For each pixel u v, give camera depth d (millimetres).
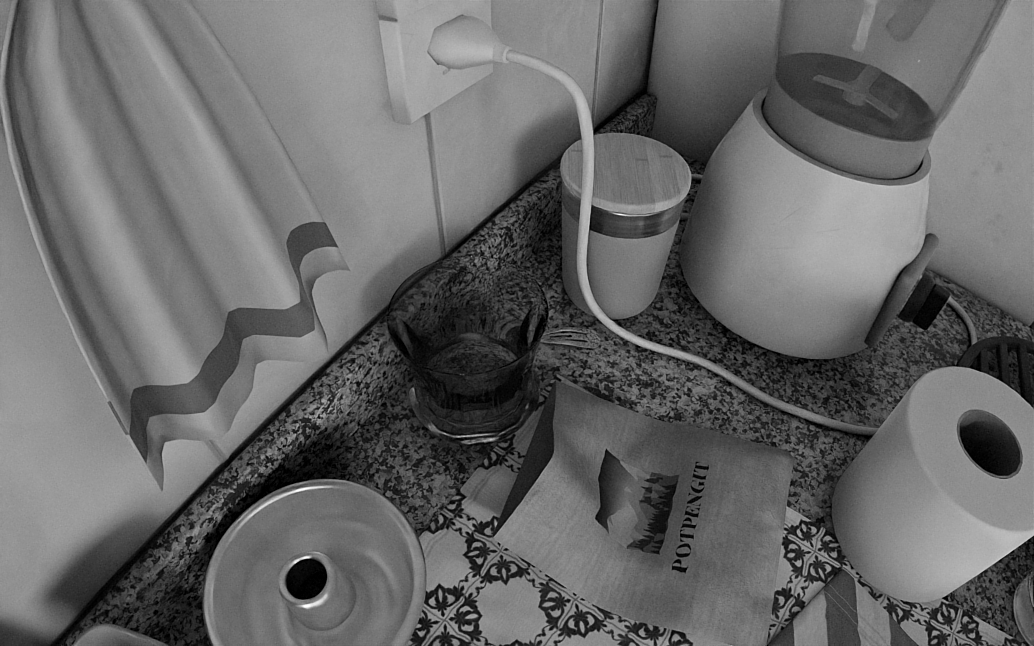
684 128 558
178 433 275
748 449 374
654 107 549
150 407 261
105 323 219
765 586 330
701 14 463
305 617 304
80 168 165
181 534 314
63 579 271
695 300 465
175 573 317
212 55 192
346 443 402
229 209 222
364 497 334
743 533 342
